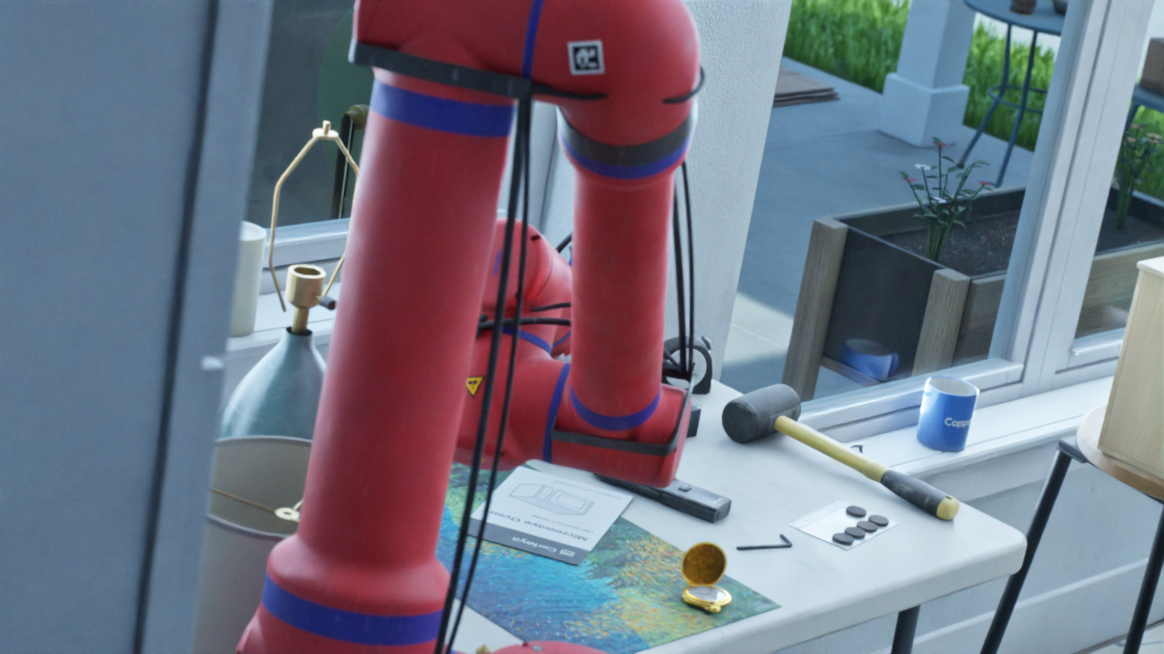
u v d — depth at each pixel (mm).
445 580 2242
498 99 2131
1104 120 4313
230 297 1532
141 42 1424
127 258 1469
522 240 2120
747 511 3091
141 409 1515
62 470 1490
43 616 1518
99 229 1449
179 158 1471
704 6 3367
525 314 2602
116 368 1492
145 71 1433
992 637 3663
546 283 2599
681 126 2169
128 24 1414
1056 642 4583
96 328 1471
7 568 1486
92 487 1510
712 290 3583
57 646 1533
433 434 2184
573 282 2392
